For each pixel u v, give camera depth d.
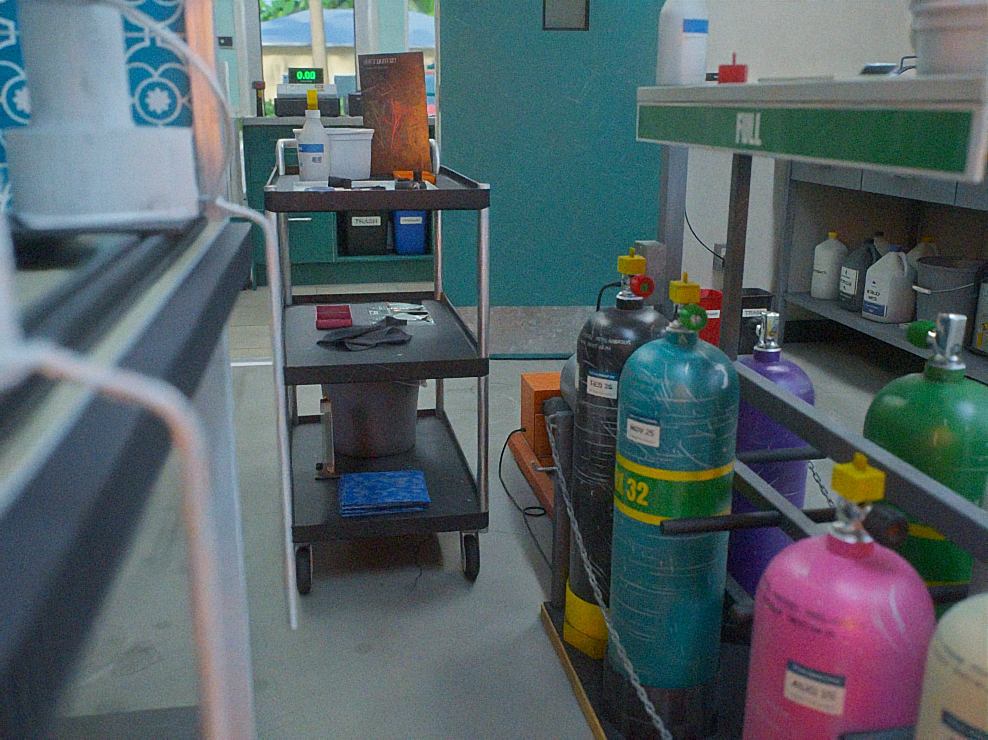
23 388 0.427
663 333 1.666
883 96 0.871
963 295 3.241
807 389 1.745
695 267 4.165
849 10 3.984
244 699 1.291
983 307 3.107
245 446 3.008
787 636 0.997
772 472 1.753
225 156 0.806
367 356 2.113
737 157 1.534
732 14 3.901
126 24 1.099
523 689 1.772
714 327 4.057
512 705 1.725
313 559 2.270
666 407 1.414
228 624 1.258
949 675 0.766
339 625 1.985
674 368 1.415
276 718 1.685
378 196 1.888
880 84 0.874
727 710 1.648
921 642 0.974
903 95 0.841
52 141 0.777
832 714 0.983
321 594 2.109
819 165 3.724
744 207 1.555
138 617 2.012
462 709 1.713
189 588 2.132
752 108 1.131
